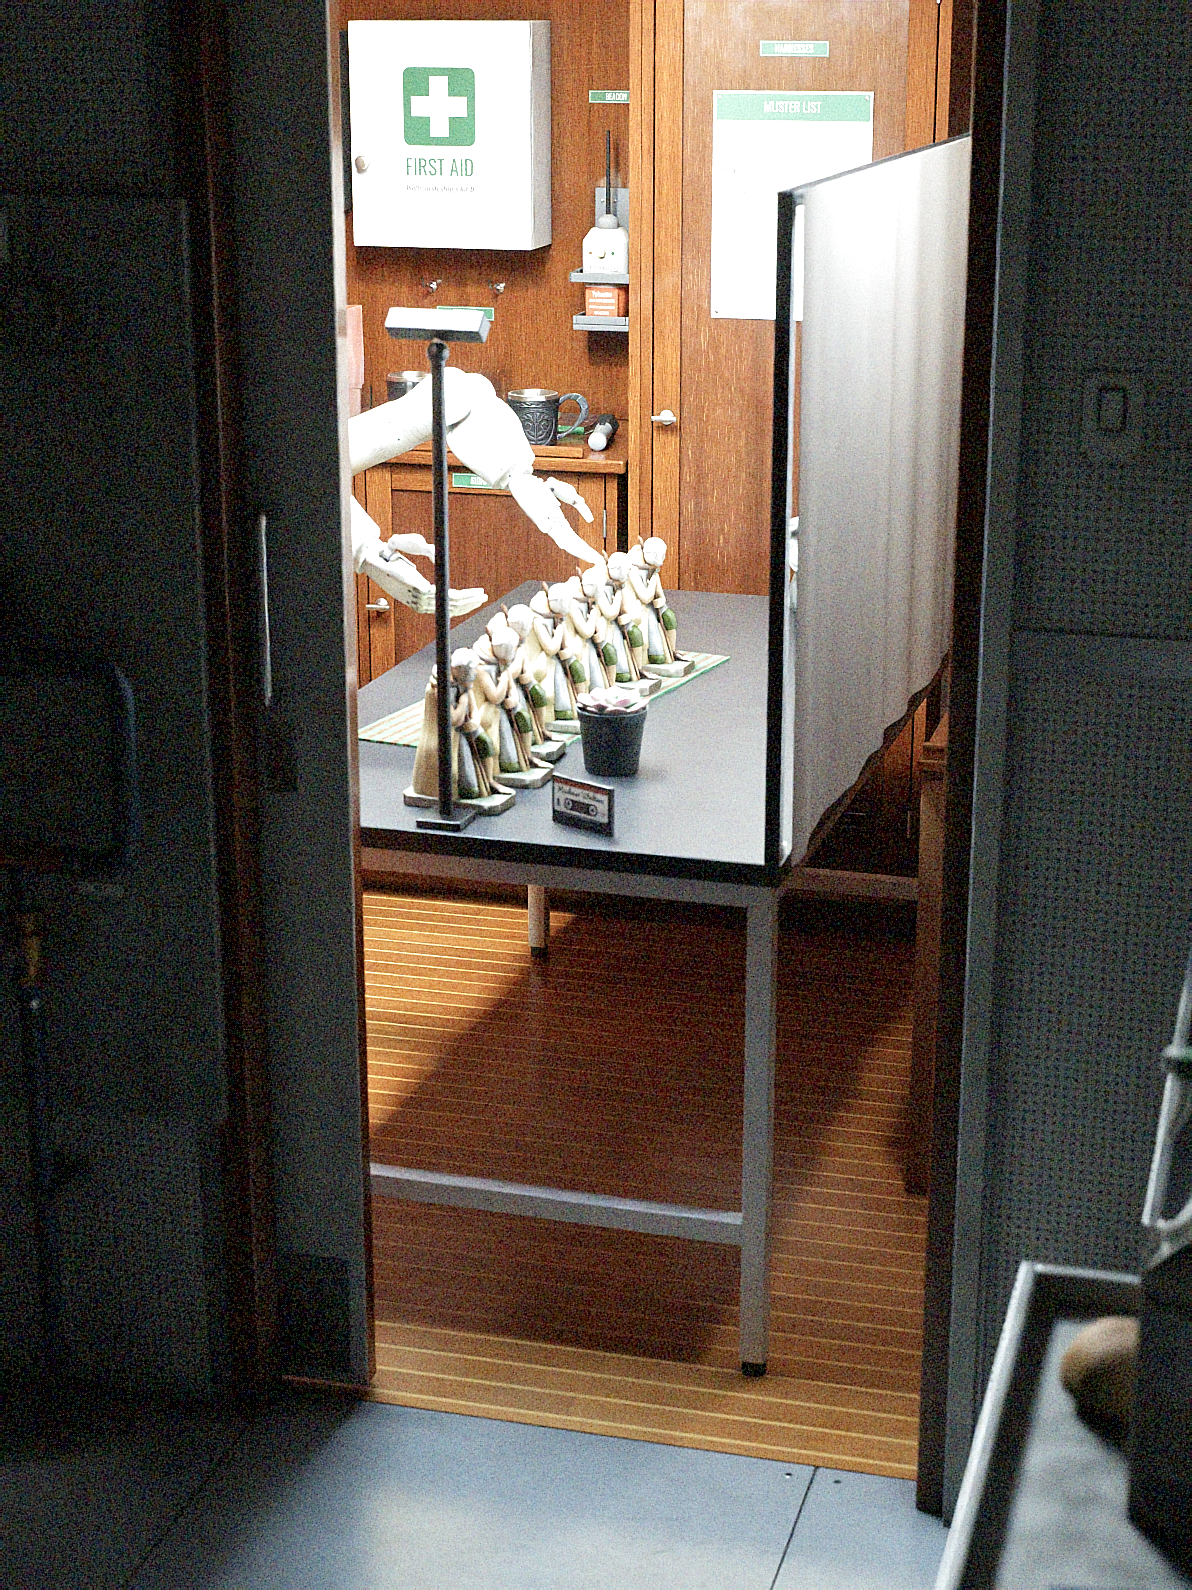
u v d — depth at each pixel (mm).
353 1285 3302
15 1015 3213
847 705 3426
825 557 3237
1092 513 2710
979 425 2710
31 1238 3328
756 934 3212
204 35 2817
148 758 3062
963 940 2874
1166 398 2657
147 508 2971
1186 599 2709
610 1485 3143
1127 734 2766
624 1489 3134
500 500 4848
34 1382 3375
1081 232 2634
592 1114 4178
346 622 3051
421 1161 4010
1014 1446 1857
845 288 3199
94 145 2888
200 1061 3160
